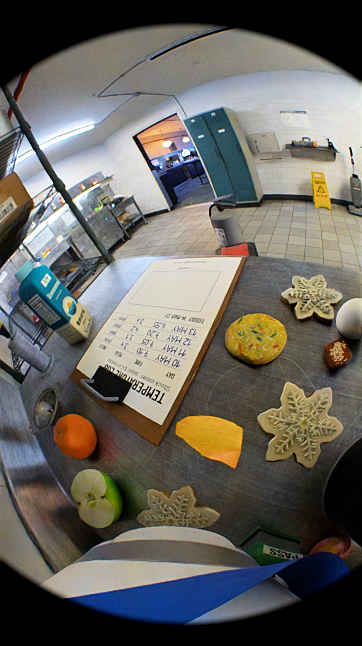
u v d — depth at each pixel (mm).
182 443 174
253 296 259
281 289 246
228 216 1200
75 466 187
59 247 2545
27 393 338
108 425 217
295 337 197
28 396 329
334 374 151
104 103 954
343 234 1475
